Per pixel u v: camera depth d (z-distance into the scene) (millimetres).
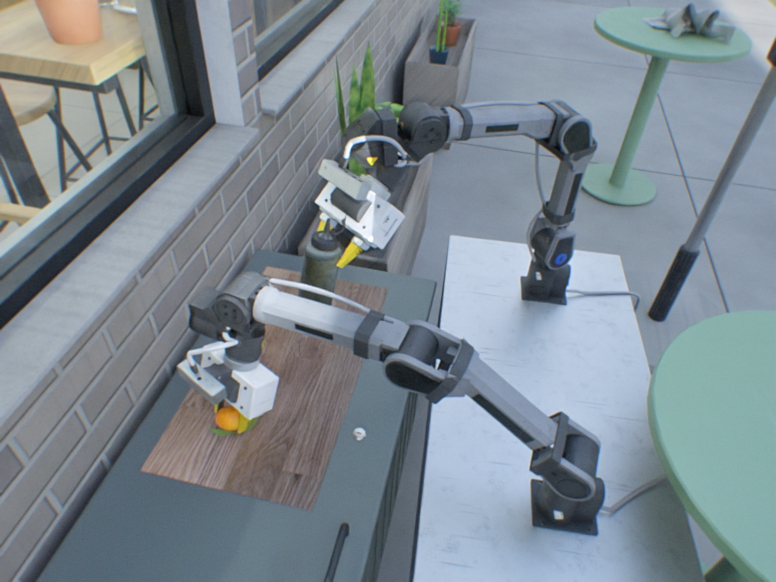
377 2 2217
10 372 723
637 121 2509
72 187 1046
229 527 883
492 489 921
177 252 1075
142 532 870
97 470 948
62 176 2056
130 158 1069
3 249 905
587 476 778
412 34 3089
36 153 2698
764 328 998
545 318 1226
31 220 965
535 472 797
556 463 770
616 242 2411
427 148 898
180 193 1046
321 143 1836
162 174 1094
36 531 827
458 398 1054
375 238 902
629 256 2342
